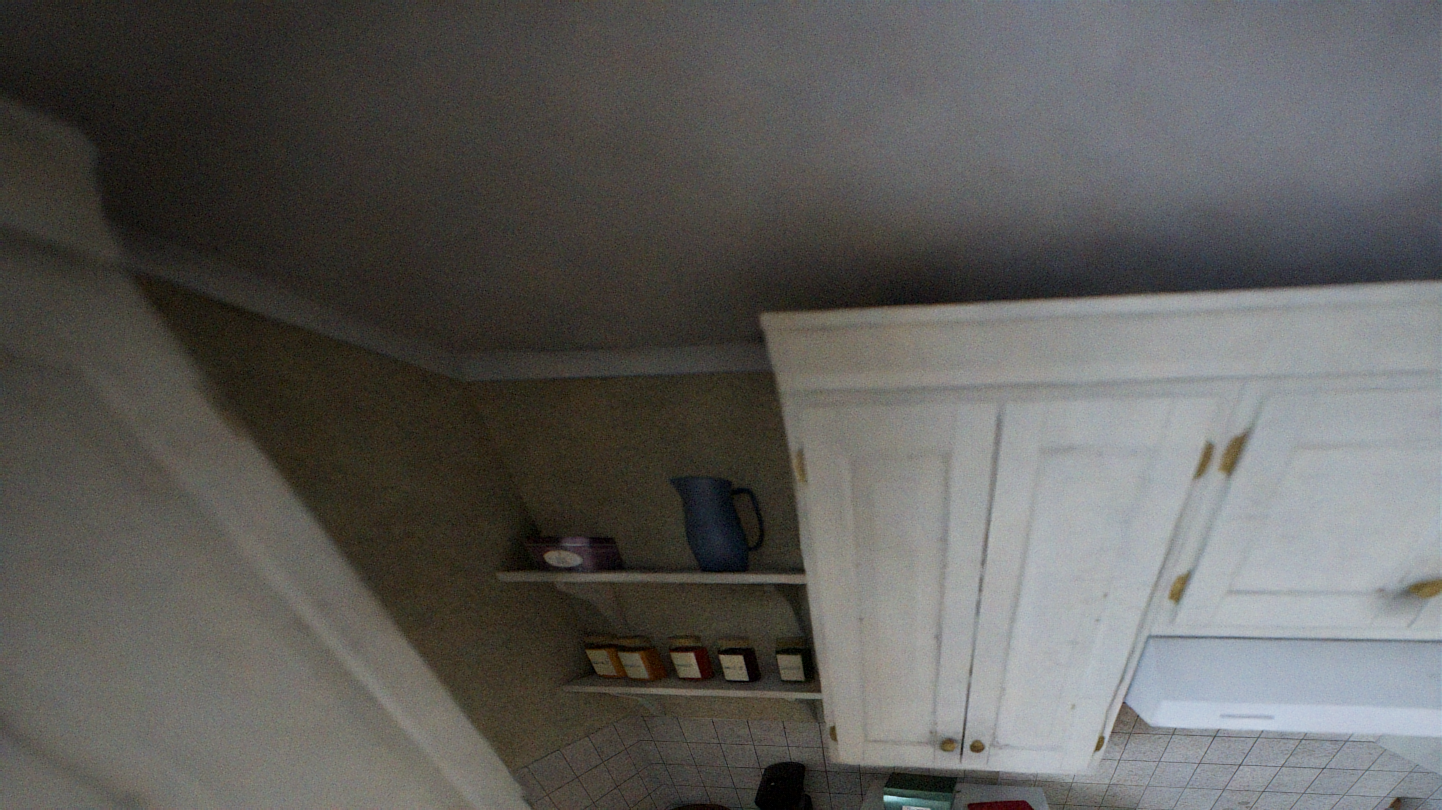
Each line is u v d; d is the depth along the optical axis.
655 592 1.121
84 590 0.340
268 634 0.433
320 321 0.670
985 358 0.575
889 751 1.015
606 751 1.308
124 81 0.345
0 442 0.306
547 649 1.100
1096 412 0.596
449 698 0.610
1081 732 0.931
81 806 0.346
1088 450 0.627
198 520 0.391
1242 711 0.733
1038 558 0.725
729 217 0.486
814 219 0.489
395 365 0.768
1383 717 0.716
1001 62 0.331
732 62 0.331
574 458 0.944
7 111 0.286
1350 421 0.578
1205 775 1.321
